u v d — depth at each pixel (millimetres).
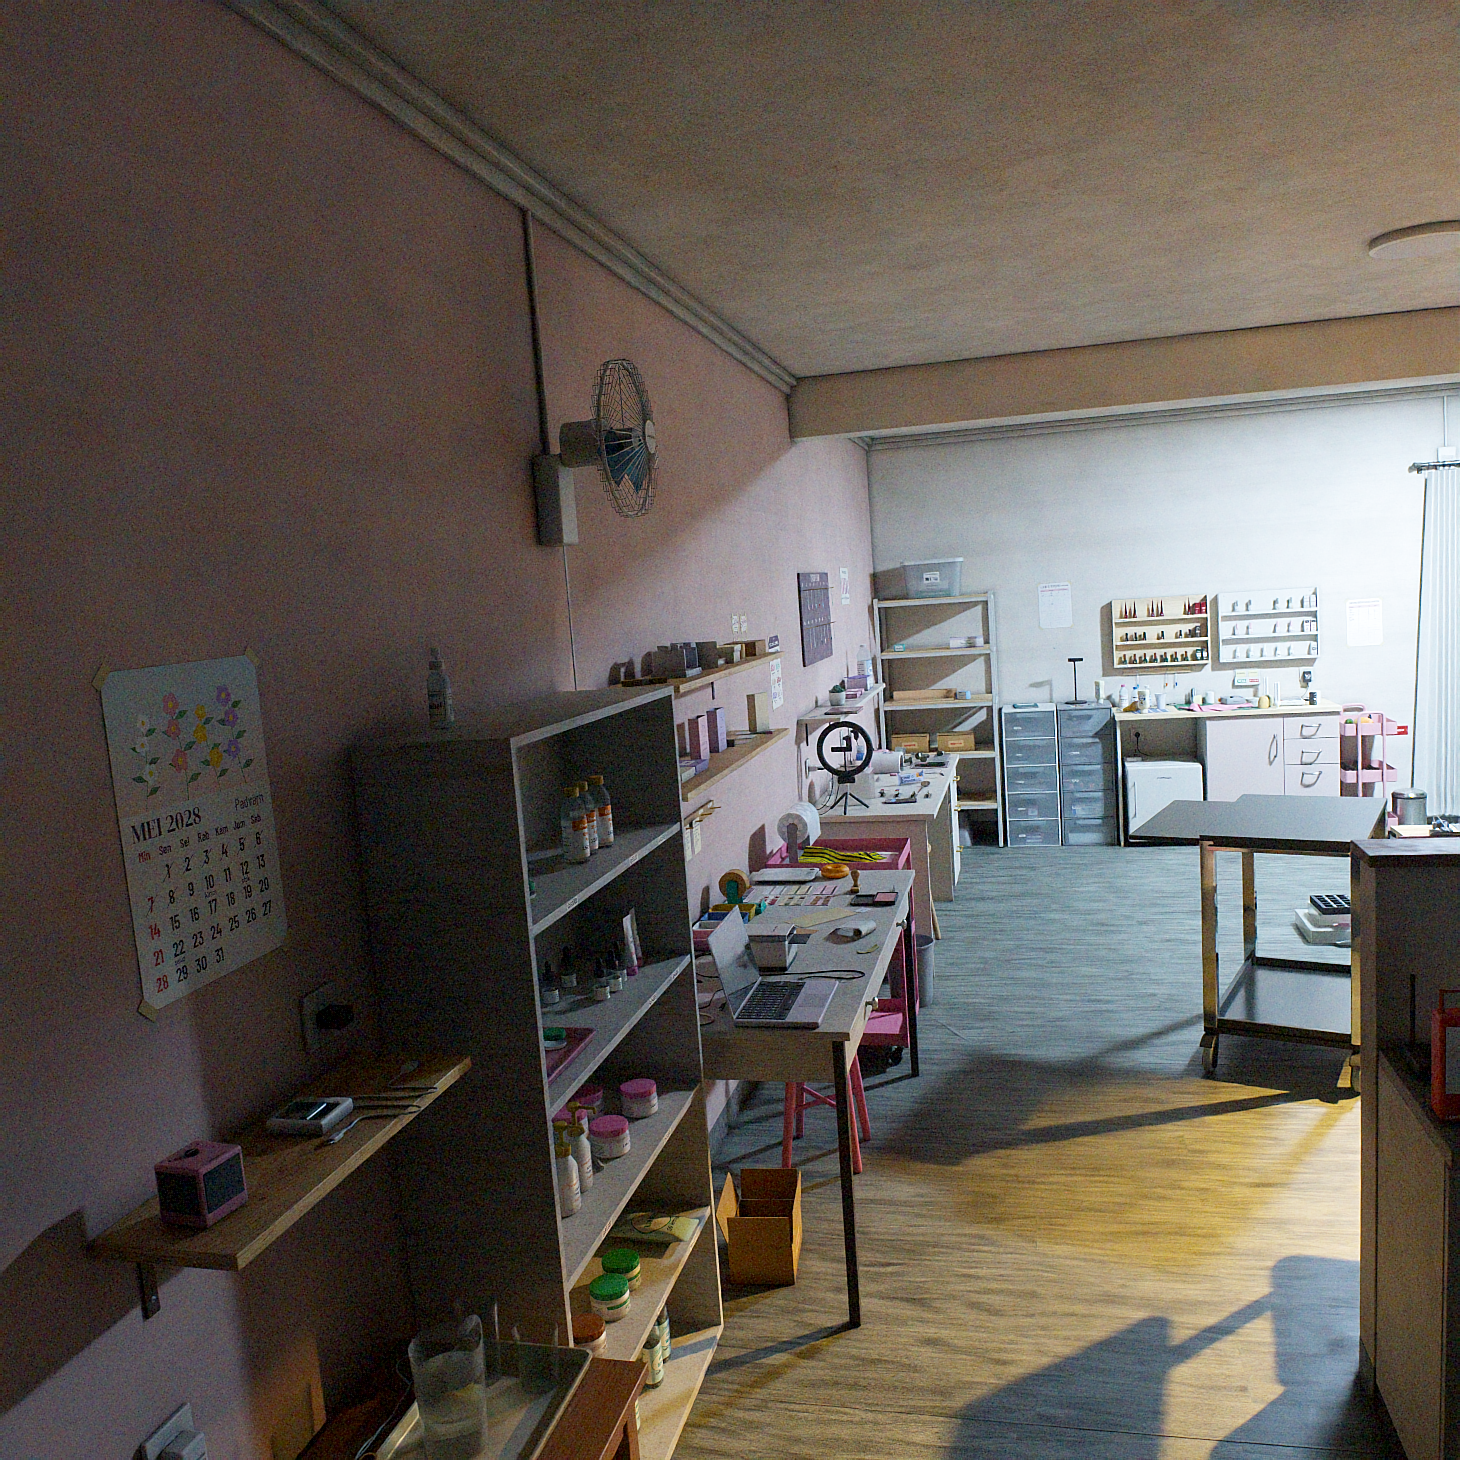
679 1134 2838
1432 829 5338
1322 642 7704
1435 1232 2063
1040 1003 5057
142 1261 1346
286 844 1767
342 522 1946
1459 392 7307
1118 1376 2680
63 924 1354
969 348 5139
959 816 8105
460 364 2376
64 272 1391
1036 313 4523
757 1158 3863
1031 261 3749
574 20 1970
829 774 6293
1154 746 8042
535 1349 1897
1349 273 4188
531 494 2690
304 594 1836
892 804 5656
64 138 1396
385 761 1928
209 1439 1543
